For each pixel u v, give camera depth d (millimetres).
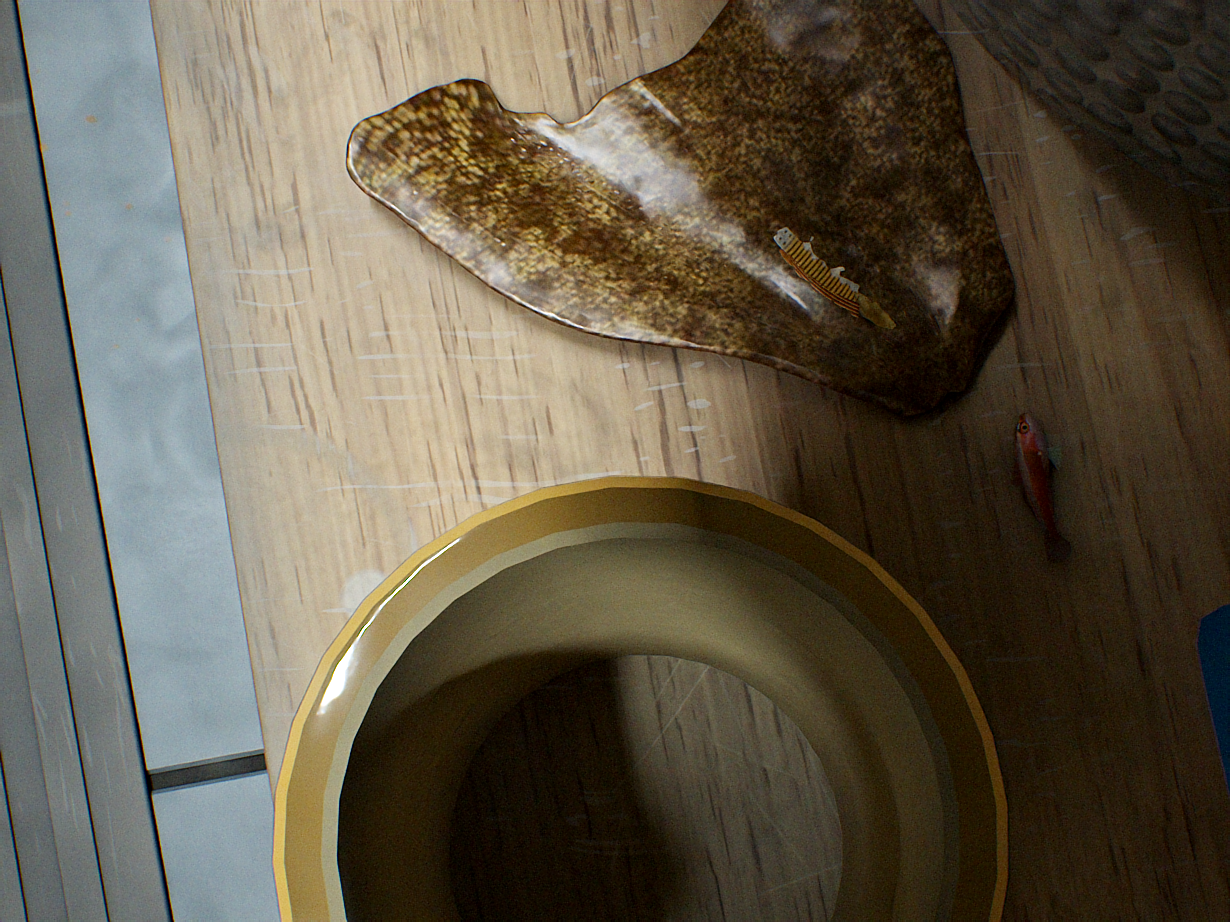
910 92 424
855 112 425
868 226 422
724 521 267
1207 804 402
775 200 420
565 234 418
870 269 419
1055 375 419
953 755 261
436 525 415
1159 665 407
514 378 421
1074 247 424
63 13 674
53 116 667
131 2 674
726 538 267
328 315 424
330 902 259
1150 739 405
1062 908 398
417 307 424
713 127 423
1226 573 411
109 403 648
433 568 267
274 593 413
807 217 420
